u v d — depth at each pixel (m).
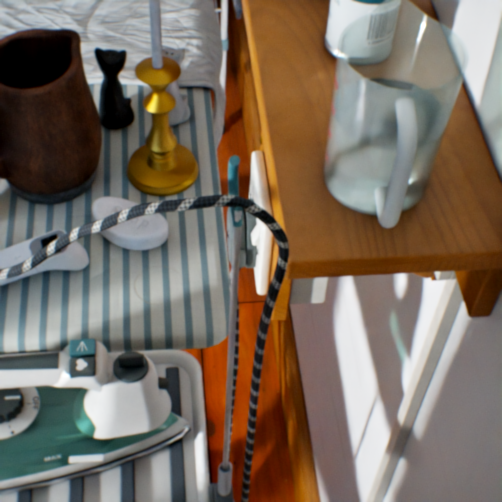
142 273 0.984
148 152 1.084
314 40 0.747
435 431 0.849
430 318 0.847
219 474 0.773
